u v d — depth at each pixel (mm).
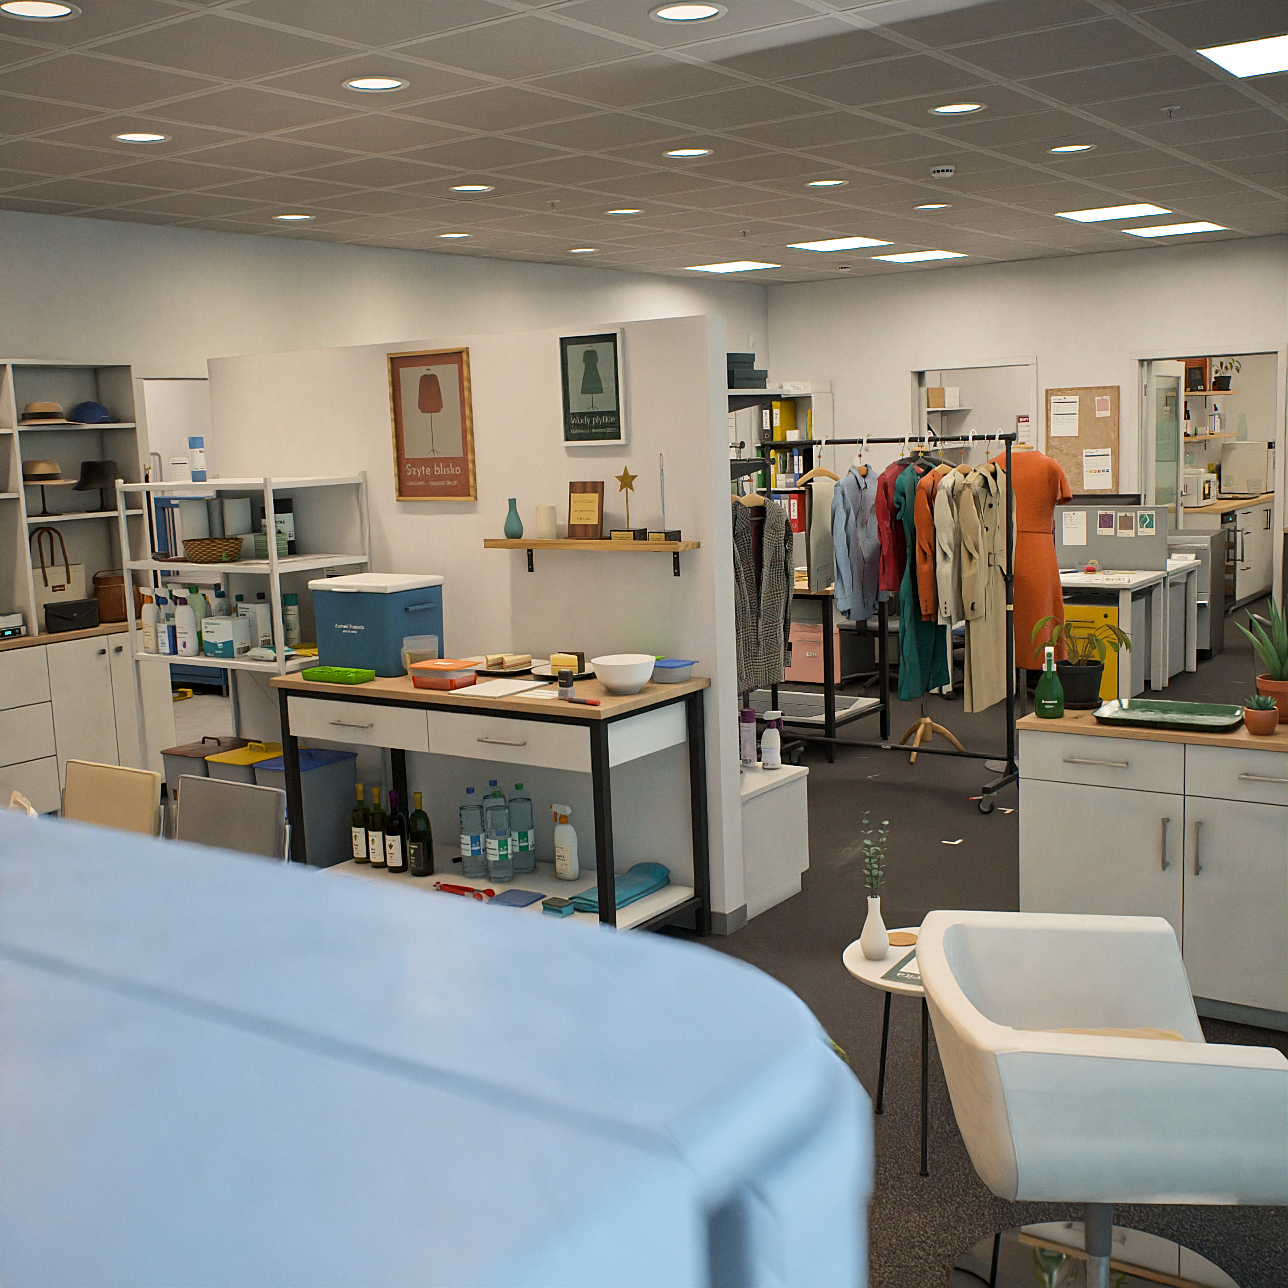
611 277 10914
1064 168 7095
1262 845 4128
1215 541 10315
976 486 6512
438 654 5534
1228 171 7395
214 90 4818
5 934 275
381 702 5176
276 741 6430
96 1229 169
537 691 4948
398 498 5787
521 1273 158
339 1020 228
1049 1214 3318
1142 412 11087
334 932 269
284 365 6078
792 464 12532
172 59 4418
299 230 8156
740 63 4749
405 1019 228
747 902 5341
